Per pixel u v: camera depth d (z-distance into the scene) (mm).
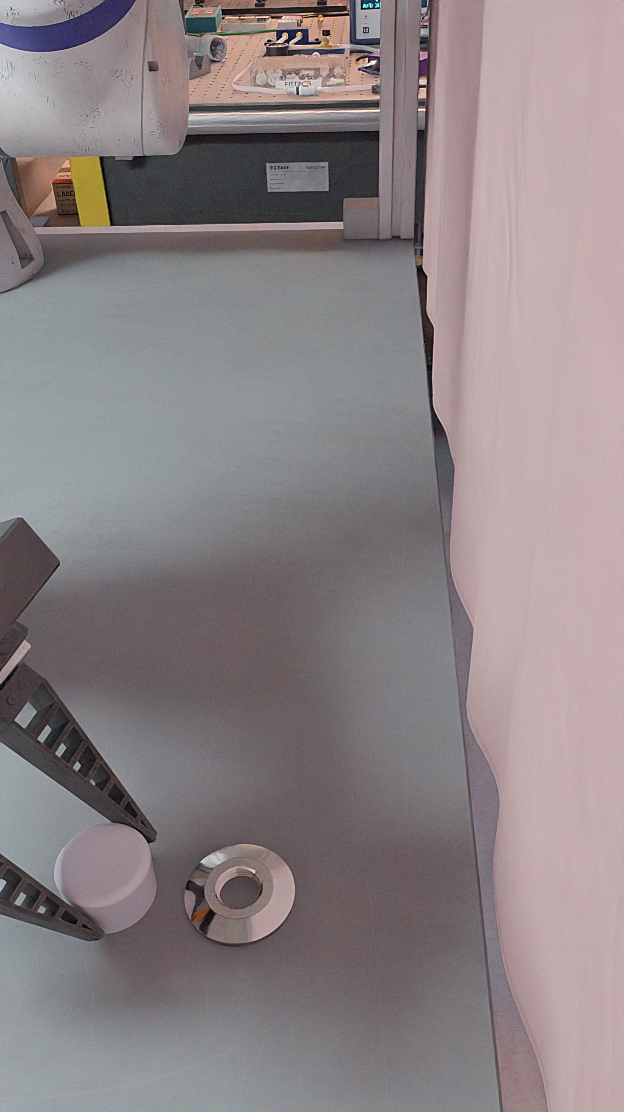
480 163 467
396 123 1007
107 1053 380
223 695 531
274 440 743
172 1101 365
